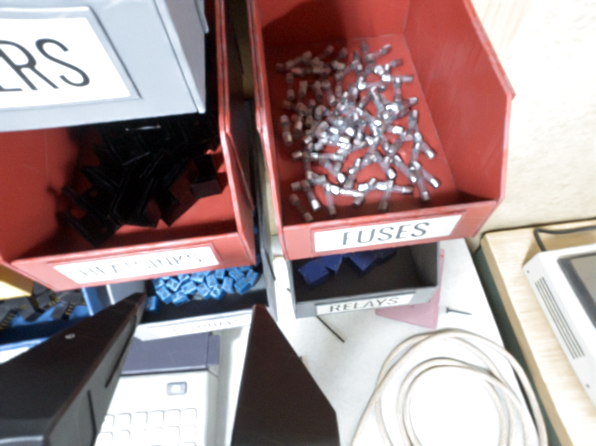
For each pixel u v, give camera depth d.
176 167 0.228
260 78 0.182
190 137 0.237
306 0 0.266
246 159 0.240
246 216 0.204
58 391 0.101
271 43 0.290
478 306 0.522
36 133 0.215
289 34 0.286
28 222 0.199
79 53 0.097
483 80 0.189
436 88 0.246
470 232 0.216
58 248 0.220
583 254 0.541
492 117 0.185
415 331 0.509
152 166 0.216
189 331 0.306
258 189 0.291
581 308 0.514
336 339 0.507
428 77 0.257
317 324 0.517
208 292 0.315
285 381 0.115
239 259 0.211
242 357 0.501
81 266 0.192
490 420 0.459
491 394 0.468
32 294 0.334
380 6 0.276
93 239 0.224
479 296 0.528
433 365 0.485
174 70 0.106
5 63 0.098
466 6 0.199
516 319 0.580
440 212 0.191
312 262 0.321
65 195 0.233
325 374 0.488
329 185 0.231
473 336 0.496
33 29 0.092
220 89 0.179
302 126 0.250
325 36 0.291
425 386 0.478
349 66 0.283
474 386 0.476
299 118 0.261
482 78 0.190
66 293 0.324
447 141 0.239
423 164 0.242
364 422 0.455
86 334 0.122
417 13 0.264
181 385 0.437
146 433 0.428
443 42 0.229
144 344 0.459
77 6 0.089
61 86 0.105
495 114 0.182
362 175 0.240
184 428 0.425
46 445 0.093
